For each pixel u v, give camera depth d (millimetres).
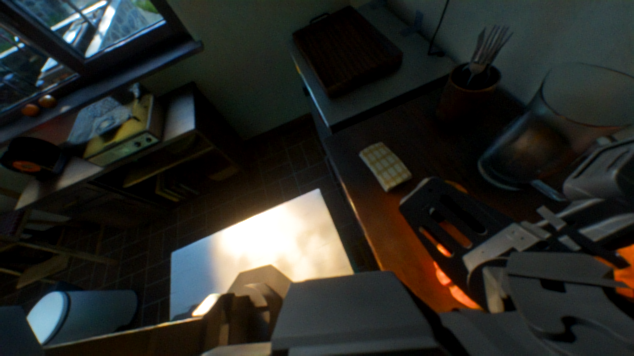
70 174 1138
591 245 107
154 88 1249
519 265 103
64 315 1105
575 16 369
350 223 1348
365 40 785
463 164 472
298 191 1552
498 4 477
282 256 514
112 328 1323
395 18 809
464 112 468
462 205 161
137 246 1699
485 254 144
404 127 555
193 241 1586
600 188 107
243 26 1134
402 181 470
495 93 532
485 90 413
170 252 1594
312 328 59
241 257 539
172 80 1244
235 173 1620
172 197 1586
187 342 280
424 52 688
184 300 526
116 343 214
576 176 123
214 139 1251
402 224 447
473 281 133
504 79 532
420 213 175
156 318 1388
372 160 510
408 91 634
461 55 626
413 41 725
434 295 379
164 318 1375
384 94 650
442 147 503
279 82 1471
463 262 164
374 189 498
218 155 1719
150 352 237
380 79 683
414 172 492
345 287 77
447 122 512
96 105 1227
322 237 510
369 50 753
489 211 154
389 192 486
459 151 488
